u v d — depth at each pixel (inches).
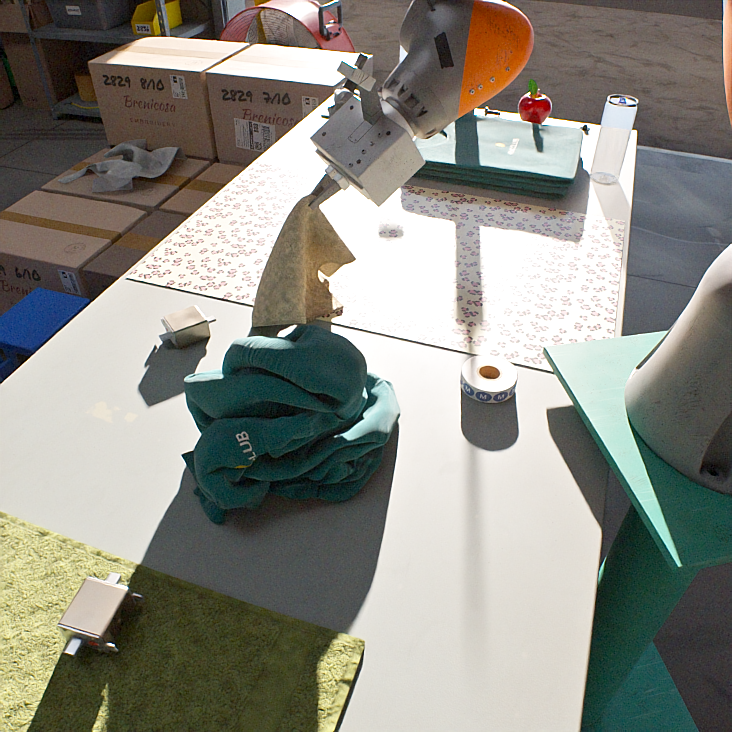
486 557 24.82
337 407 25.19
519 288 38.42
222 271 39.92
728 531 24.08
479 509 26.52
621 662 40.41
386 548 25.15
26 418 30.49
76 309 63.71
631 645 38.78
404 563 24.65
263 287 35.21
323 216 34.73
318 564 24.63
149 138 89.13
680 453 25.98
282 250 34.30
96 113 141.60
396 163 32.24
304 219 34.21
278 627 22.54
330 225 35.07
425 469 28.13
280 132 81.53
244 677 21.20
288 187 48.61
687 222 108.74
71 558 24.58
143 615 22.85
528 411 30.77
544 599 23.46
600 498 26.88
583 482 27.53
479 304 37.21
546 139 52.19
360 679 21.32
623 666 40.87
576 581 23.99
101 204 78.26
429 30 31.69
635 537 33.67
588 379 30.59
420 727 20.15
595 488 27.28
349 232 43.45
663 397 26.59
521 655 21.89
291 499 26.94
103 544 25.26
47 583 23.76
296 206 33.91
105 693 20.74
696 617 55.44
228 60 83.53
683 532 24.09
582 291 38.19
